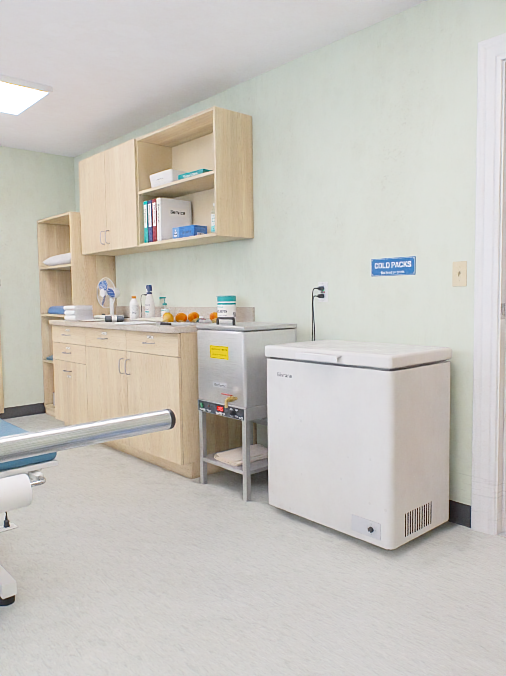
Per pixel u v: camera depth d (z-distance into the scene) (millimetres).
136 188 4044
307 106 3210
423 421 2417
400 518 2332
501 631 1812
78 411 4311
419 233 2729
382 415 2288
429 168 2669
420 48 2667
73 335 4297
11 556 2390
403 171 2774
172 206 3939
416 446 2389
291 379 2662
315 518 2599
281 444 2739
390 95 2803
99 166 4415
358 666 1652
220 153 3399
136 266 4709
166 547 2455
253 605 1985
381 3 2648
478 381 2528
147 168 4084
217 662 1679
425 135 2674
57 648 1757
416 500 2408
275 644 1761
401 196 2790
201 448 3260
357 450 2394
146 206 4008
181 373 3283
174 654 1719
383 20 2808
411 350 2427
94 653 1730
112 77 3491
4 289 5086
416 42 2681
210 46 3078
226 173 3437
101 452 3978
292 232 3356
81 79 3516
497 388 2486
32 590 2109
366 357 2325
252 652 1724
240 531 2610
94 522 2739
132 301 4186
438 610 1937
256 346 2973
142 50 3115
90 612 1956
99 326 3917
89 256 4805
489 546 2419
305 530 2611
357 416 2383
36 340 5298
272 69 3399
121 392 3790
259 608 1965
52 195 5338
